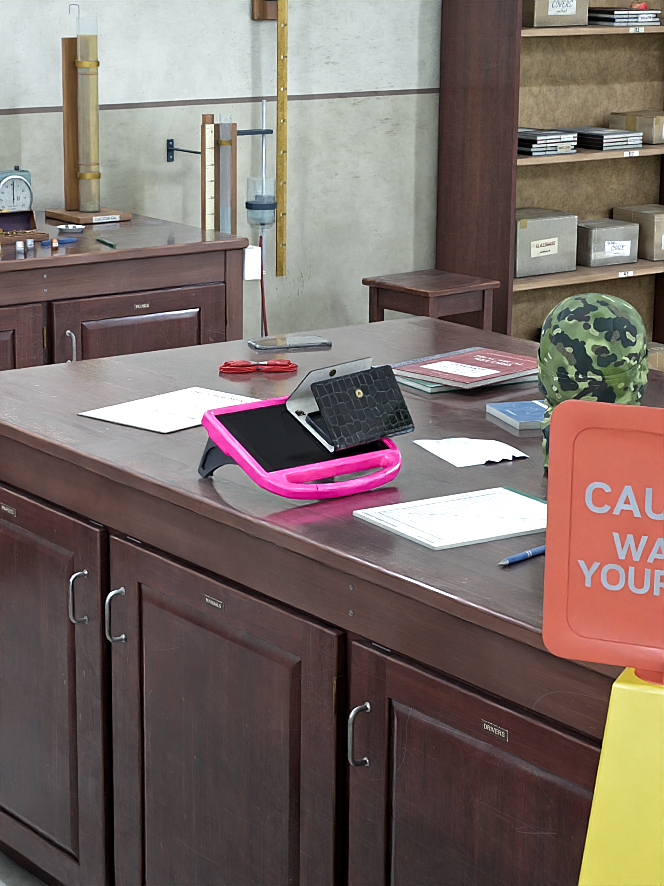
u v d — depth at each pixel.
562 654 2.035
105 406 3.754
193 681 3.259
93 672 3.509
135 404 3.760
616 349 3.223
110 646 3.495
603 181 7.749
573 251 7.355
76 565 3.506
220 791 3.239
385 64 7.047
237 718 3.172
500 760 2.694
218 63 6.644
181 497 3.206
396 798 2.879
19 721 3.747
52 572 3.574
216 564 3.188
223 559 3.171
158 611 3.314
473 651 2.727
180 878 3.372
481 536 2.960
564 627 2.028
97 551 3.444
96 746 3.536
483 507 3.107
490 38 6.959
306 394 3.313
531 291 7.638
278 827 3.123
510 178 6.974
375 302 6.799
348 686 2.971
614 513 1.986
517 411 3.689
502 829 2.705
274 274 6.939
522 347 4.322
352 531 2.998
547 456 3.341
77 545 3.494
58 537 3.543
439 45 7.172
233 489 3.214
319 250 7.033
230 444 3.174
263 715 3.114
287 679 3.051
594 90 7.631
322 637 2.968
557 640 2.033
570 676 2.584
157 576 3.304
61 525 3.529
